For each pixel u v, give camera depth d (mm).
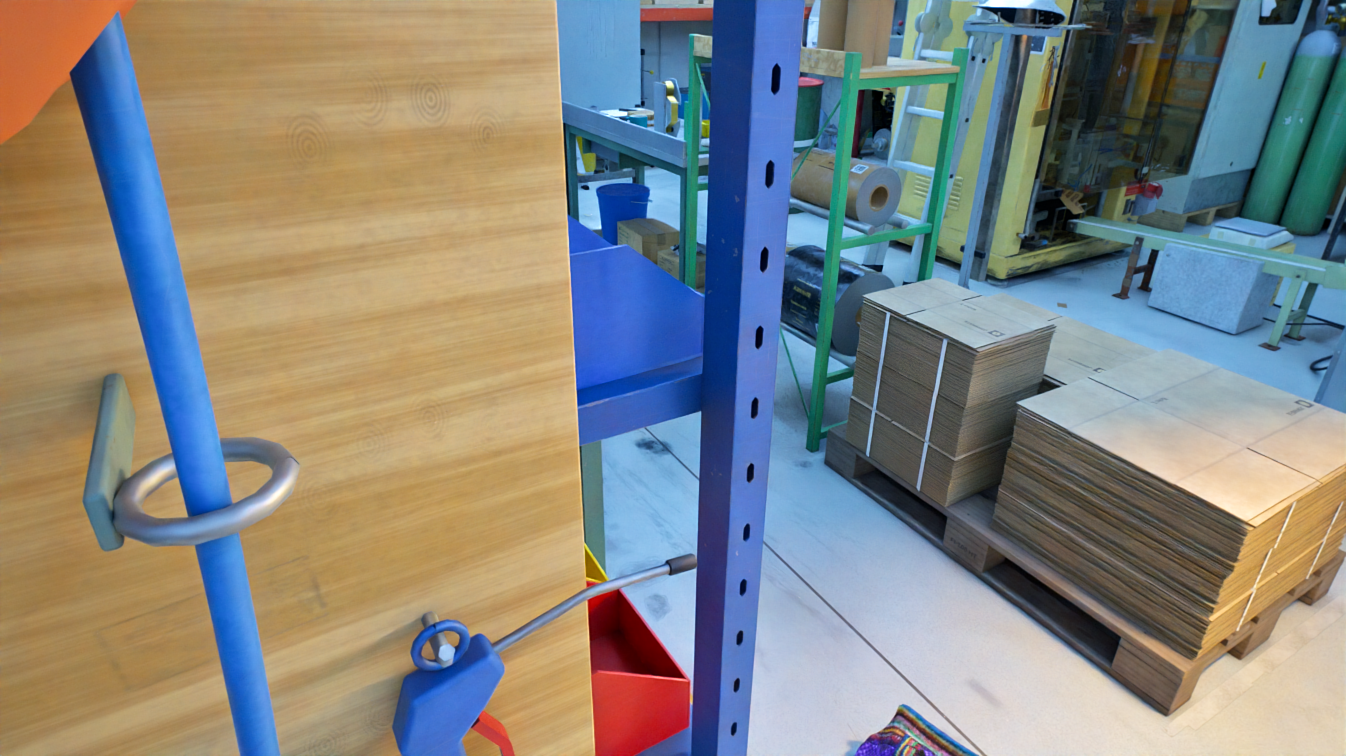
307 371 320
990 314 2214
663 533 2345
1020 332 2102
